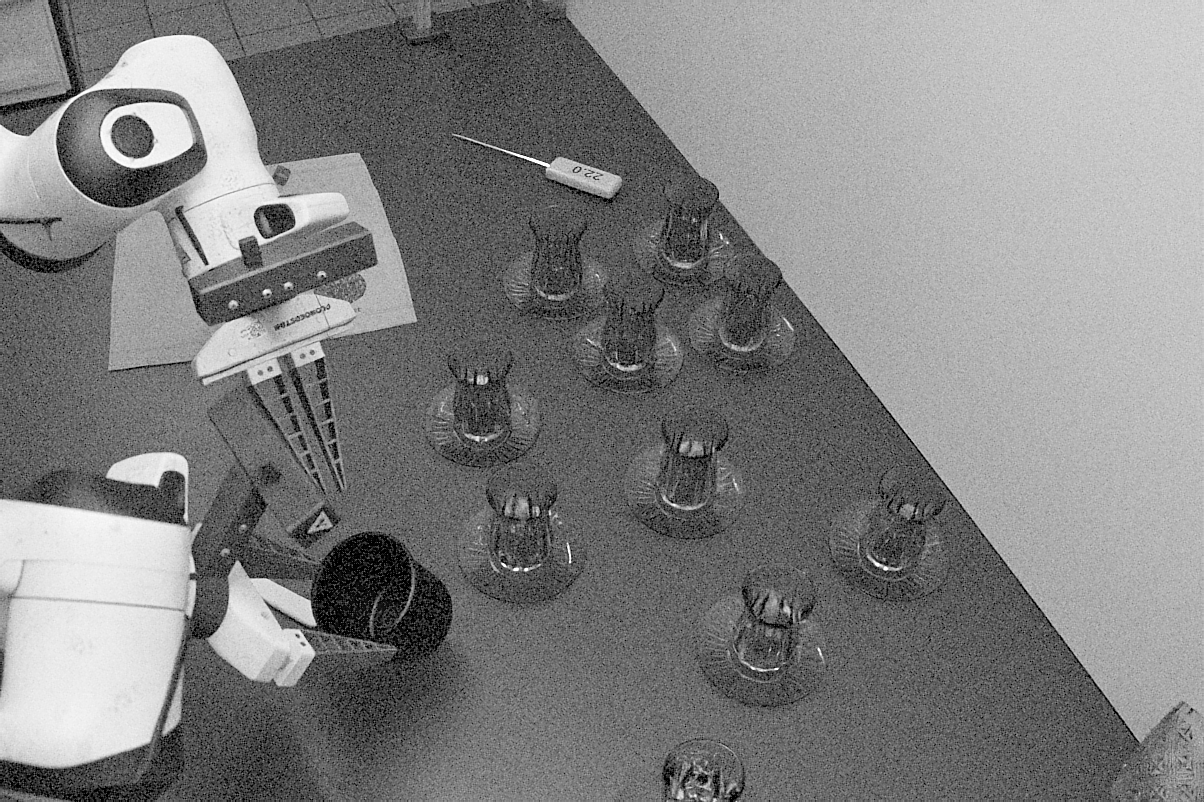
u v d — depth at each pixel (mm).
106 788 567
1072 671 1017
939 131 1003
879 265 1152
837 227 1202
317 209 849
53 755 545
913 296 1114
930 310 1094
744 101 1300
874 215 1134
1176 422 838
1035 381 981
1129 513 913
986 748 966
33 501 609
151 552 606
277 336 888
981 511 1107
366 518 1103
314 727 961
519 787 935
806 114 1192
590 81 1584
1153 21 748
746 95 1292
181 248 867
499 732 966
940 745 968
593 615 1044
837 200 1187
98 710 573
